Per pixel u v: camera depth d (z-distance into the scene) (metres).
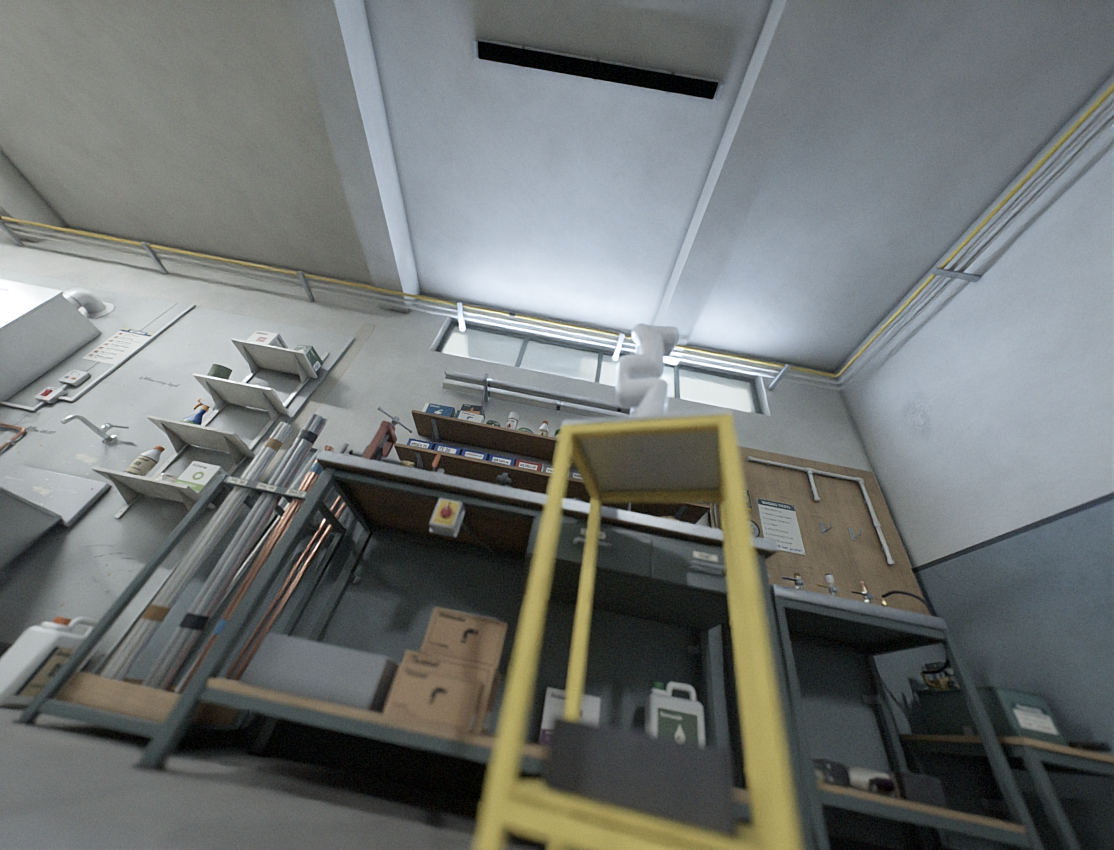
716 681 1.657
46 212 3.014
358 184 2.245
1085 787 1.315
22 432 1.992
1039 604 1.527
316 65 1.846
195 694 1.007
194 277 2.935
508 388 2.367
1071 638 1.419
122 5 1.999
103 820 0.616
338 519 1.919
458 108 2.100
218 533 1.496
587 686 1.599
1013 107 1.751
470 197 2.449
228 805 0.799
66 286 2.709
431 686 1.092
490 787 0.608
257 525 1.531
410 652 1.271
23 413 2.078
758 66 1.638
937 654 1.815
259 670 1.089
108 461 1.963
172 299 2.763
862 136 1.913
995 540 1.717
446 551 1.876
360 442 2.200
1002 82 1.698
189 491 1.720
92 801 0.677
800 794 1.007
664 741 0.633
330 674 1.108
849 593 1.910
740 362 2.720
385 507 1.665
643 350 1.361
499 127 2.135
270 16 1.935
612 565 1.311
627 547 1.355
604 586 1.438
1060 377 1.601
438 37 1.891
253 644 1.572
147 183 2.743
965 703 1.432
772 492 2.227
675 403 2.637
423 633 1.656
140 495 1.868
